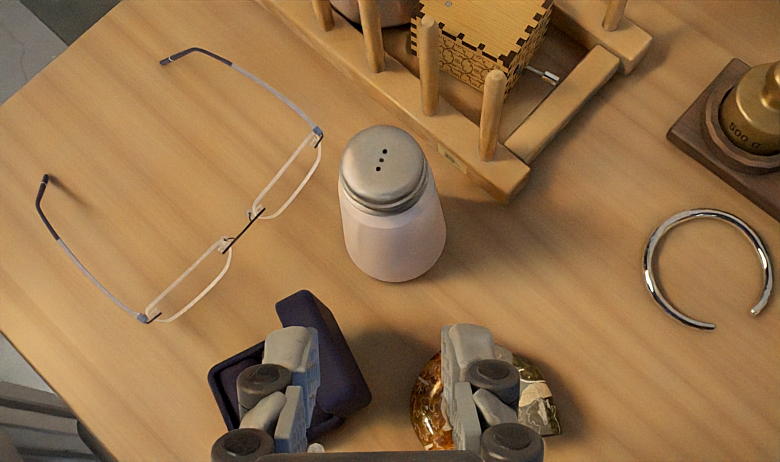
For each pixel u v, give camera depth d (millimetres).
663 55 473
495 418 169
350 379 347
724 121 429
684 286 429
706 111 436
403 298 435
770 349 416
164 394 426
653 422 408
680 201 444
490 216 447
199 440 417
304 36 479
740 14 479
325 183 459
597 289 431
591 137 459
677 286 429
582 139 459
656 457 402
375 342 429
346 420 417
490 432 163
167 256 451
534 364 420
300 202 456
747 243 434
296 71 483
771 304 423
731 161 431
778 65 389
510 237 443
